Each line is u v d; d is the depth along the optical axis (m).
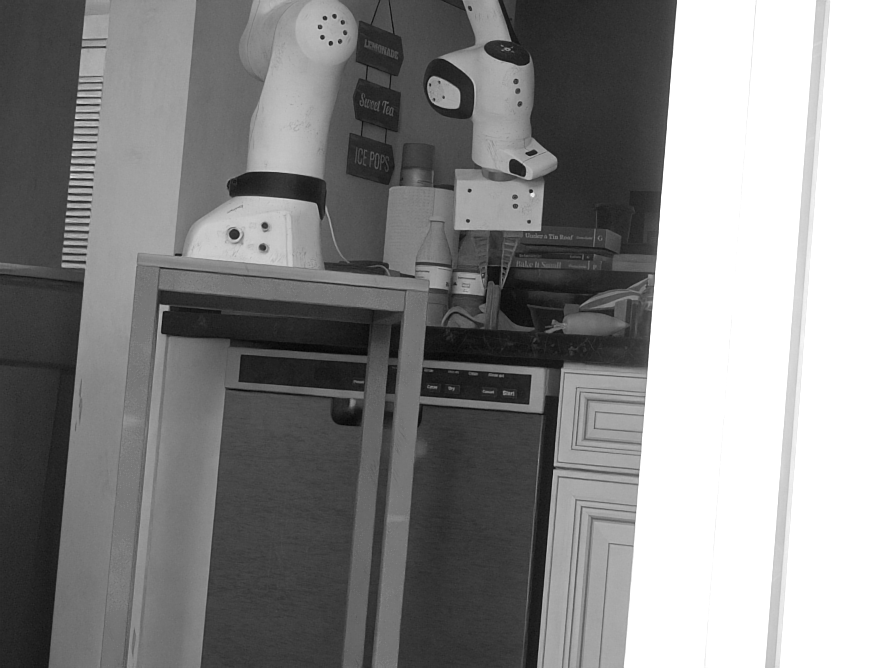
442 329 3.074
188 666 3.293
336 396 3.171
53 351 3.752
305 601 3.173
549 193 7.729
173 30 3.409
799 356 0.280
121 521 2.512
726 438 0.284
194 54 3.392
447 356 3.261
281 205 2.717
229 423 3.275
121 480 2.514
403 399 2.566
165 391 3.363
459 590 3.036
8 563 3.740
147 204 3.406
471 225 3.004
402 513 2.561
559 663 2.953
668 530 0.314
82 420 3.439
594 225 8.098
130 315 3.405
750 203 0.284
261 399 3.247
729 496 0.282
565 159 7.835
